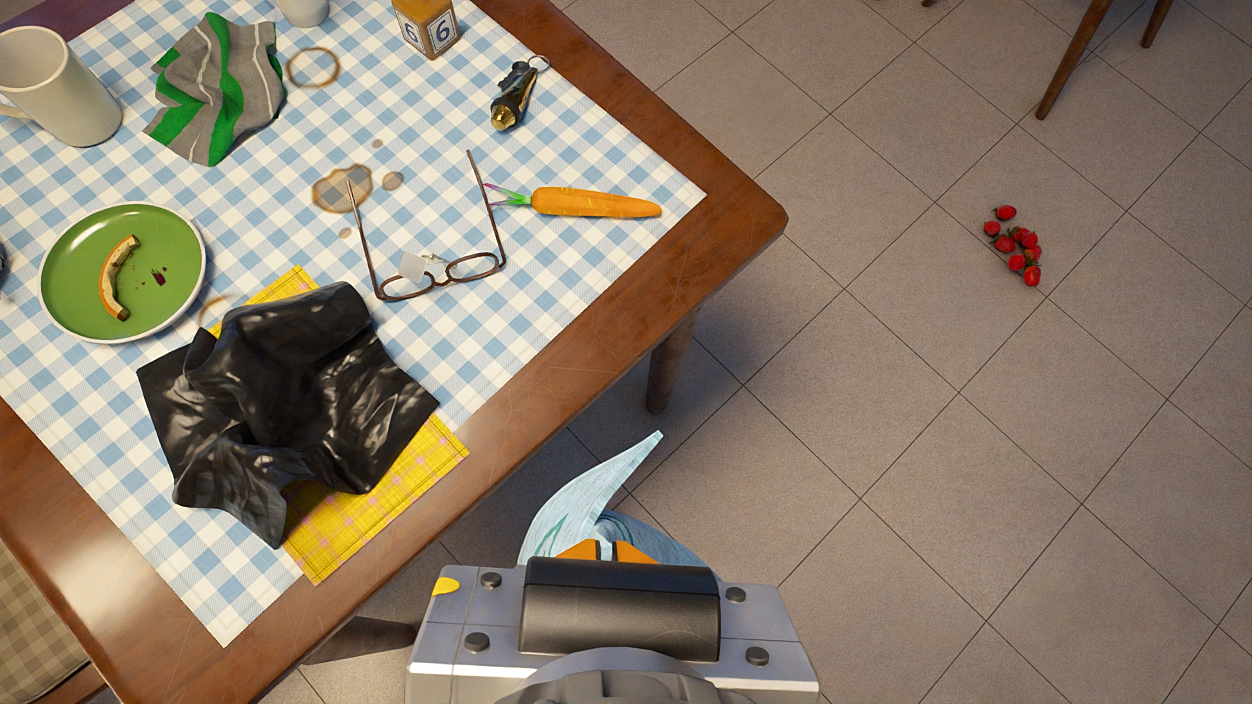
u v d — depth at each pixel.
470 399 0.755
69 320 0.747
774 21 1.883
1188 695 1.421
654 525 1.471
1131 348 1.646
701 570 0.203
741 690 0.182
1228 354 1.654
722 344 1.598
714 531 1.473
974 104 1.834
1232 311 1.688
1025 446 1.561
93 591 0.681
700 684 0.140
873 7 1.915
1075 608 1.461
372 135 0.847
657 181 0.847
